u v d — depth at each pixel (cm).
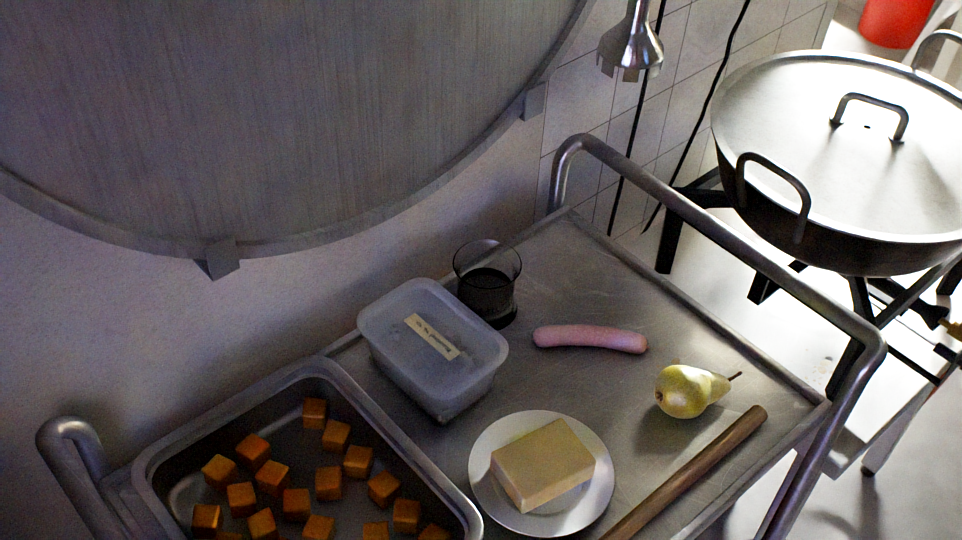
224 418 107.7
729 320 158.2
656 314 128.7
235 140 82.7
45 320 93.7
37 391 98.4
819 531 198.4
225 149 82.6
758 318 158.8
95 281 95.3
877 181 133.6
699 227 124.2
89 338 99.1
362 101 89.7
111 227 78.9
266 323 117.5
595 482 108.2
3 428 98.1
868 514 201.7
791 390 120.6
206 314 109.2
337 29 82.8
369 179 96.7
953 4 304.9
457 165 104.1
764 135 140.8
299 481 108.2
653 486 109.9
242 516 104.1
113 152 76.1
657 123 156.6
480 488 106.8
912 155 137.4
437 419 113.6
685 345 125.1
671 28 142.4
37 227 86.9
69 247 90.7
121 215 79.9
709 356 123.9
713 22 149.9
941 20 300.0
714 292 162.6
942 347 141.7
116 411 108.2
